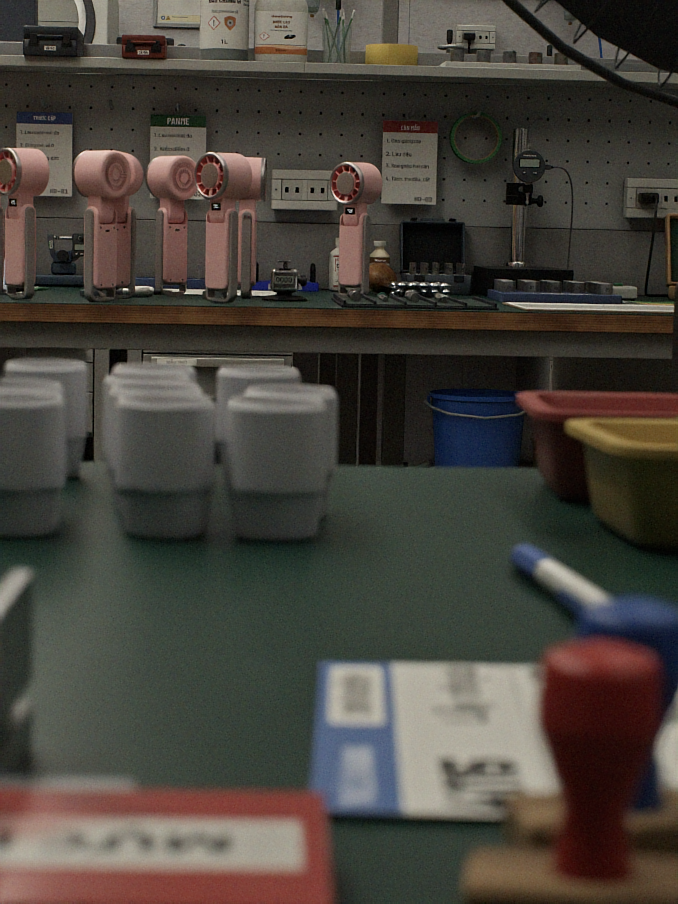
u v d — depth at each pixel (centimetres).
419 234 360.7
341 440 370.5
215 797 40.3
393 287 334.8
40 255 358.1
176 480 80.3
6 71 355.0
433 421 575.5
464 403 563.7
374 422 432.0
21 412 79.3
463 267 349.4
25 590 47.2
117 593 69.4
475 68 345.5
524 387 601.7
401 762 48.4
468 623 65.6
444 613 67.2
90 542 79.9
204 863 36.1
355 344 292.3
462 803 44.7
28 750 48.2
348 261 325.7
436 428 572.9
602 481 84.7
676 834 39.2
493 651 61.4
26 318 286.8
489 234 362.8
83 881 35.0
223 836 37.7
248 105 358.1
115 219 292.6
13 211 291.7
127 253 298.8
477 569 75.7
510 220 358.6
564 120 362.0
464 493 96.7
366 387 431.0
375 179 323.6
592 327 292.2
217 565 75.4
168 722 52.0
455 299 304.0
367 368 430.5
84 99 356.1
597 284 330.4
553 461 93.9
